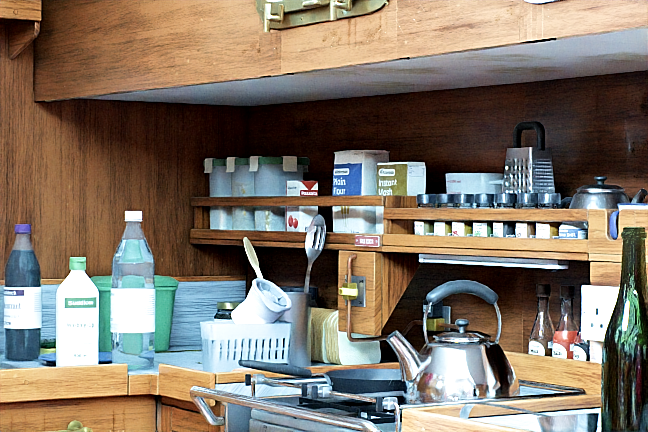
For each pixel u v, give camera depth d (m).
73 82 3.426
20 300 3.338
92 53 3.358
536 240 2.721
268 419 2.825
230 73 2.939
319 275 3.638
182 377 3.010
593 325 2.565
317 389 2.668
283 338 3.180
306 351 3.237
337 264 3.584
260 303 3.086
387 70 2.861
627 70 2.831
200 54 3.021
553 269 2.728
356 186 3.294
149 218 3.728
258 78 2.910
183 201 3.775
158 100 3.683
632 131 2.854
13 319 3.340
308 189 3.422
